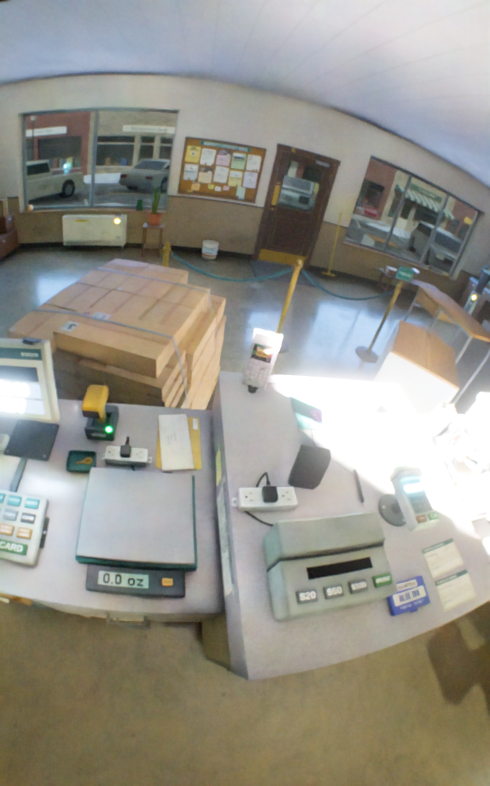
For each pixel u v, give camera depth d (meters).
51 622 1.078
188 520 0.789
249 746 0.796
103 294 1.667
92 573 0.638
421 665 1.127
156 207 4.222
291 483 0.762
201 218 4.724
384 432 0.994
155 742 0.753
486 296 5.178
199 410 1.192
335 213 4.805
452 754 0.661
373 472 0.855
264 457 0.836
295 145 3.943
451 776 0.554
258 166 4.163
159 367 1.317
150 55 2.136
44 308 1.467
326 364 3.221
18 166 3.495
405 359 2.104
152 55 2.138
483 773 0.510
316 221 4.904
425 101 1.899
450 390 2.001
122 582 0.642
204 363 1.930
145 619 0.695
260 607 0.531
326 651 0.465
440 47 0.938
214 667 1.102
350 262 5.497
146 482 0.850
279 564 0.525
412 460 0.904
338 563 0.531
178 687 0.992
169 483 0.864
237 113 3.529
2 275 3.600
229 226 4.875
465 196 4.439
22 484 0.794
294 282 2.806
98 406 0.870
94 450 0.960
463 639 1.228
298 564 0.522
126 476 0.849
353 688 1.049
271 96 3.352
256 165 4.149
